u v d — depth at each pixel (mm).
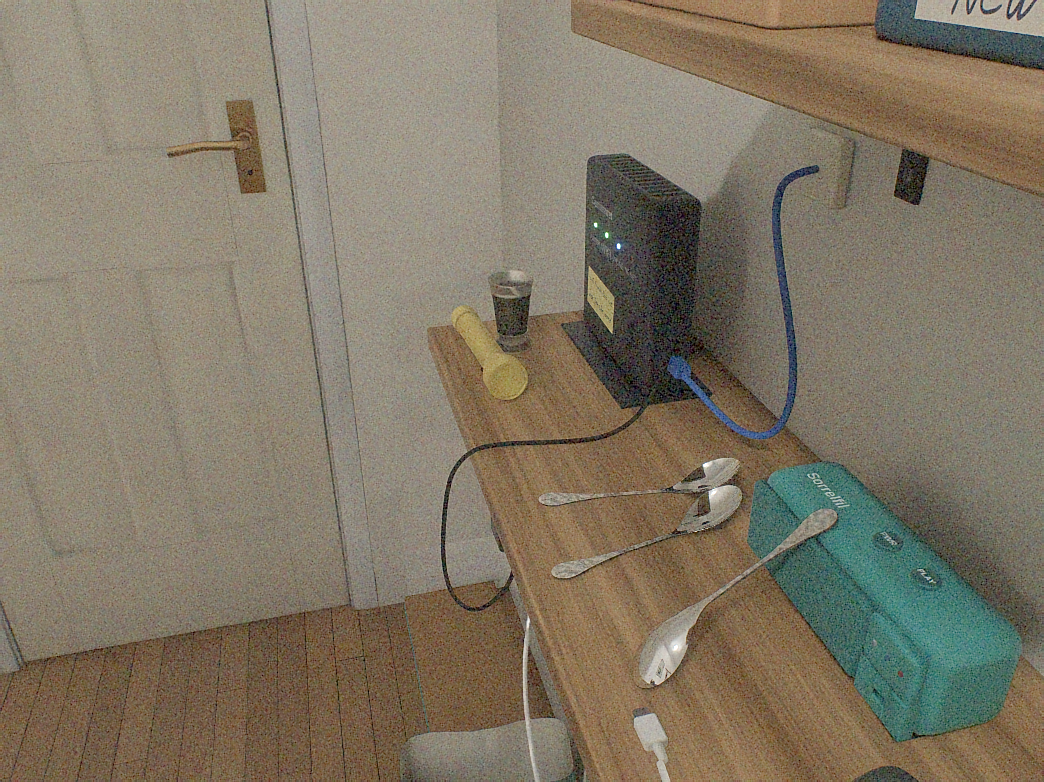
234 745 1600
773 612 490
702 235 773
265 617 1877
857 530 454
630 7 385
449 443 1771
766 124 643
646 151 874
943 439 499
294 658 1788
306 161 1450
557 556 536
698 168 764
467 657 1730
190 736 1619
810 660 458
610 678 449
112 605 1768
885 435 551
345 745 1596
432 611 1847
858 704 432
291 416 1674
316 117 1422
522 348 790
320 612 1907
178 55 1353
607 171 716
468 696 1643
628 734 418
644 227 646
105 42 1319
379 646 1815
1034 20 209
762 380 700
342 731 1624
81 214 1416
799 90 258
